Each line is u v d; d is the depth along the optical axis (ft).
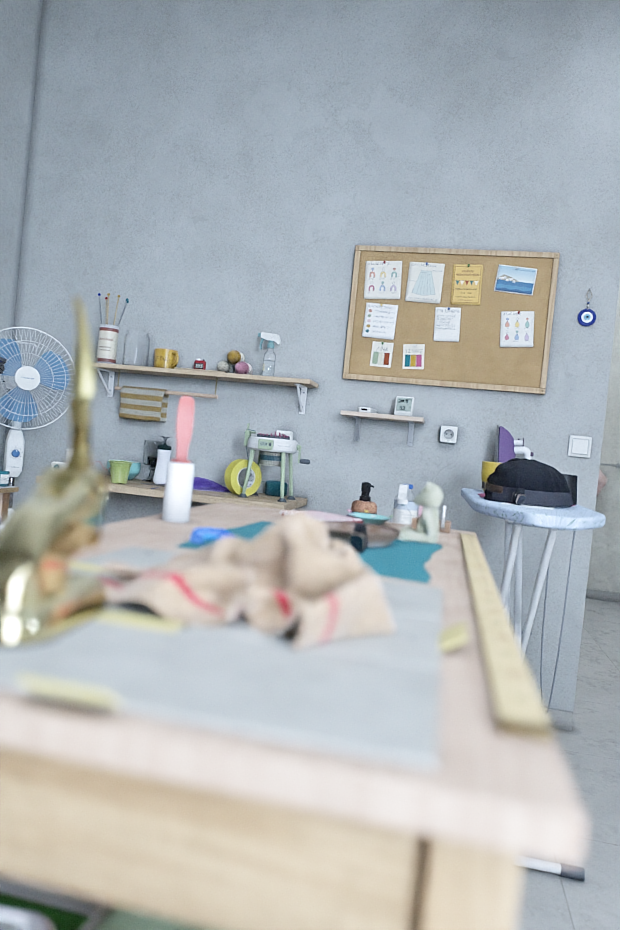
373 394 9.224
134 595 1.797
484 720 1.325
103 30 10.024
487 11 8.920
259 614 1.787
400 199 9.150
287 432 9.320
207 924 1.250
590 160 8.665
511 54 8.859
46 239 10.214
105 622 1.688
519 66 8.839
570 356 8.715
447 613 2.212
